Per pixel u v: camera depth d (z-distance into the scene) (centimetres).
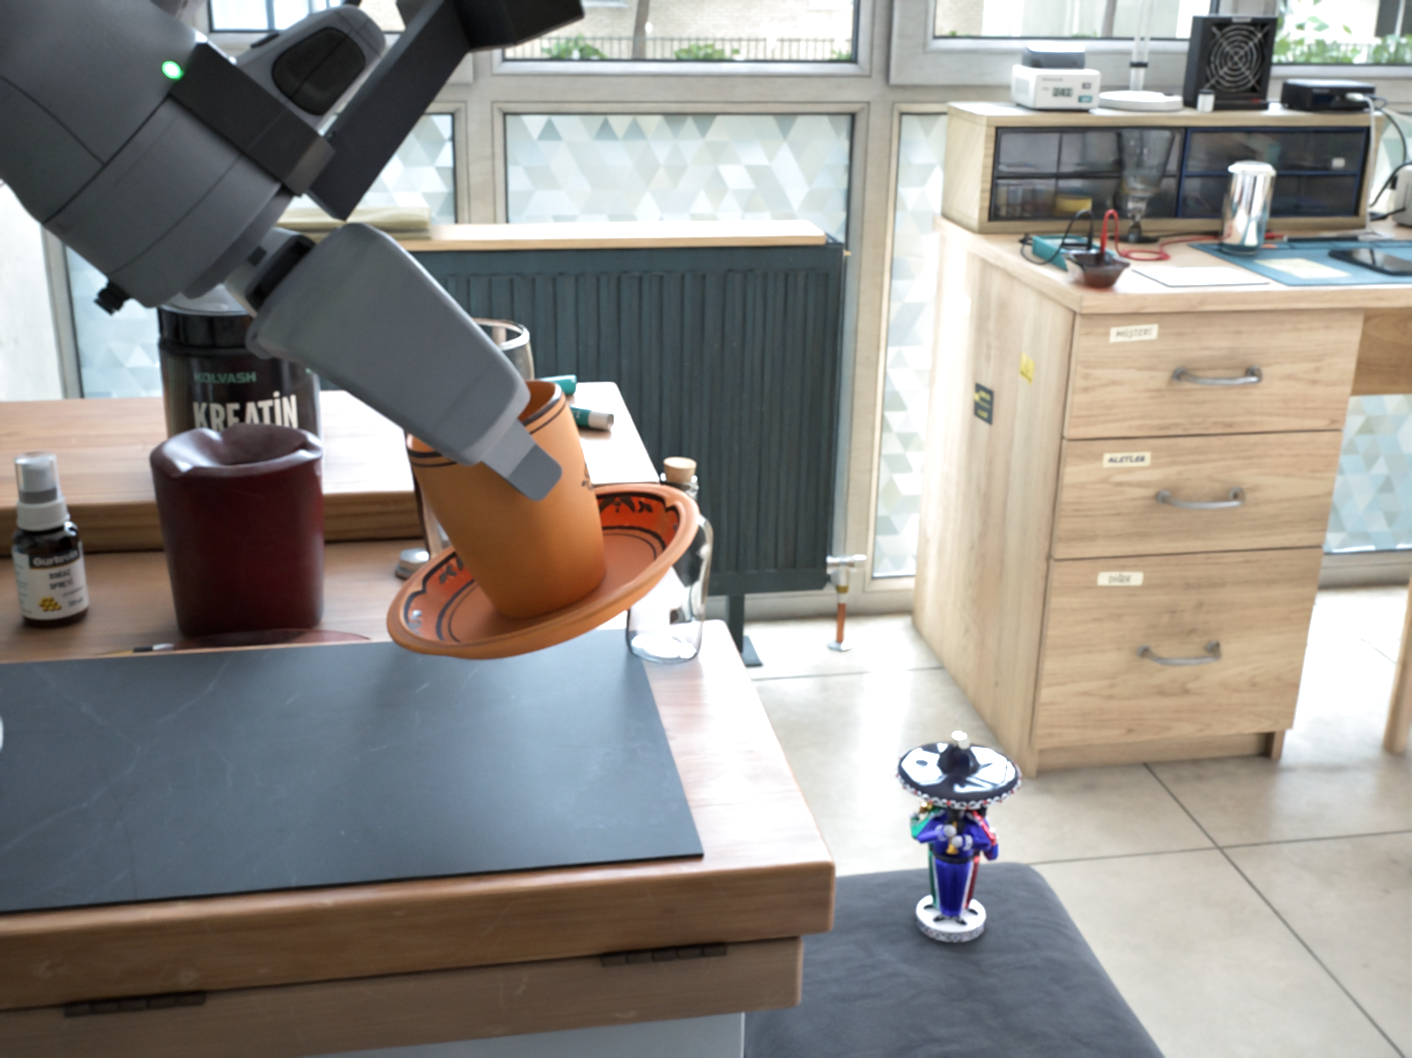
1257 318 212.2
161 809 64.1
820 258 246.2
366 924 58.8
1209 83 249.5
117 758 67.9
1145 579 223.5
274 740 69.7
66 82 50.2
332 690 74.4
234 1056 59.8
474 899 59.3
